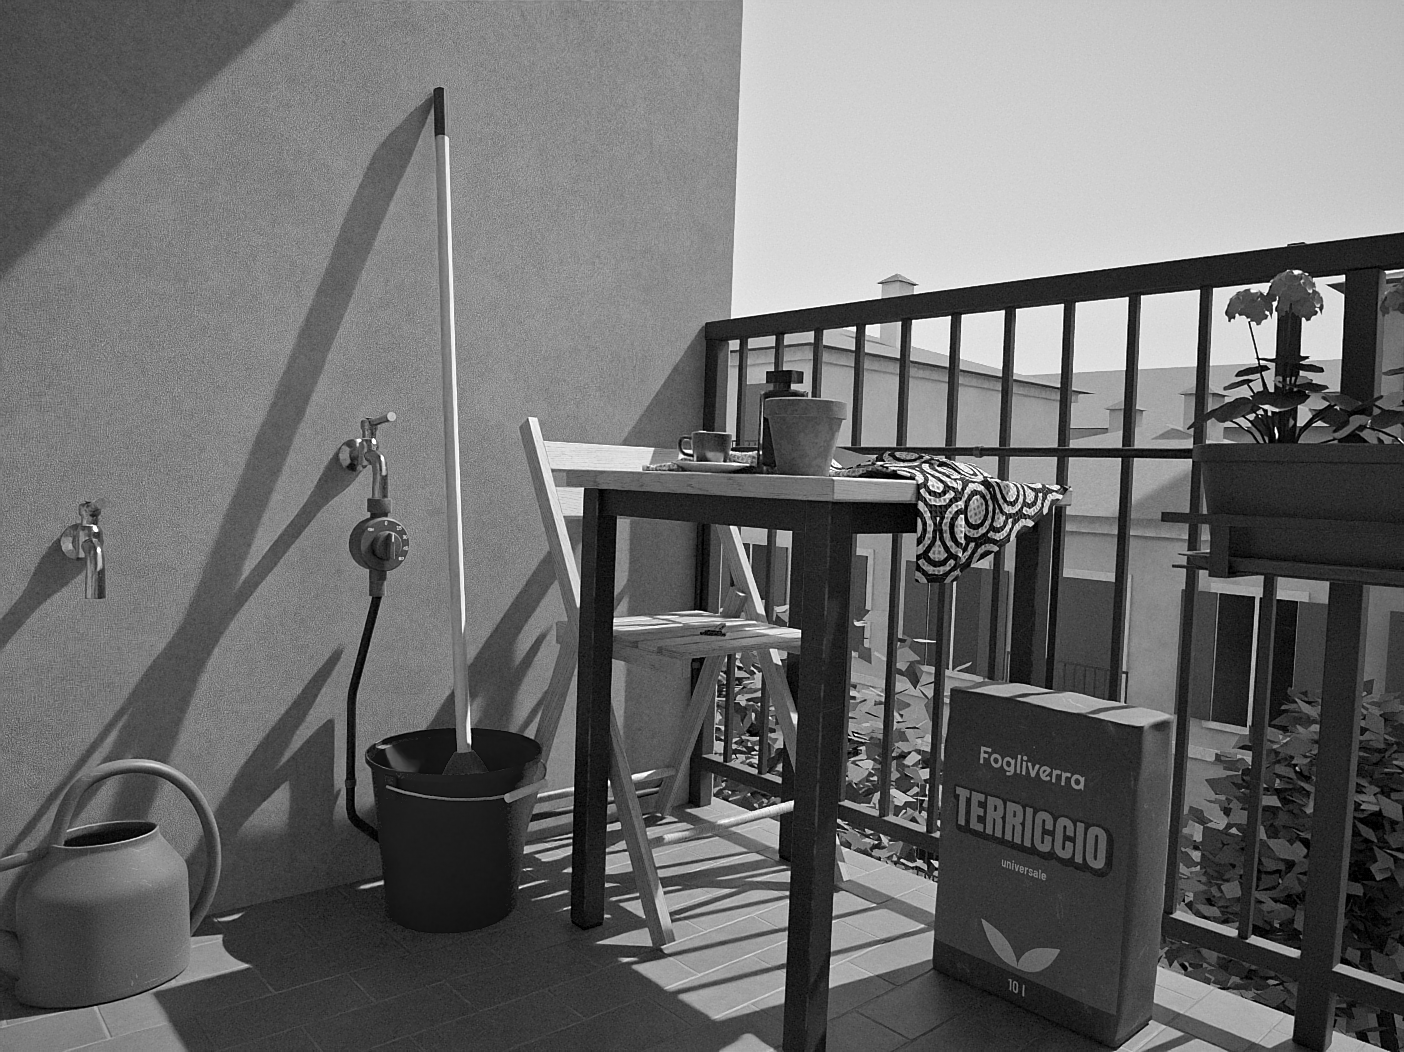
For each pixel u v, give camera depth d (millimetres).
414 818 1490
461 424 1786
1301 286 1161
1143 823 1256
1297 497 1120
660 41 2034
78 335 1380
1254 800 1325
